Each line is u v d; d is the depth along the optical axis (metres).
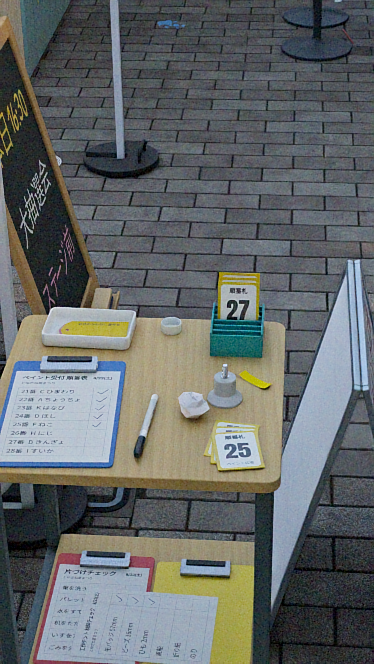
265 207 3.871
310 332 3.250
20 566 2.515
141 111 4.550
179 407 1.723
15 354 1.843
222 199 3.923
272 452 1.634
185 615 1.967
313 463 2.217
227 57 5.020
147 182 4.038
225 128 4.405
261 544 1.660
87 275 3.028
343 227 3.749
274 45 5.138
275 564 2.356
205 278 3.498
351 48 5.090
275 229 3.745
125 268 3.557
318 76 4.825
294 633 2.348
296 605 2.415
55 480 1.607
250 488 1.588
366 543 2.557
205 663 1.881
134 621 1.957
